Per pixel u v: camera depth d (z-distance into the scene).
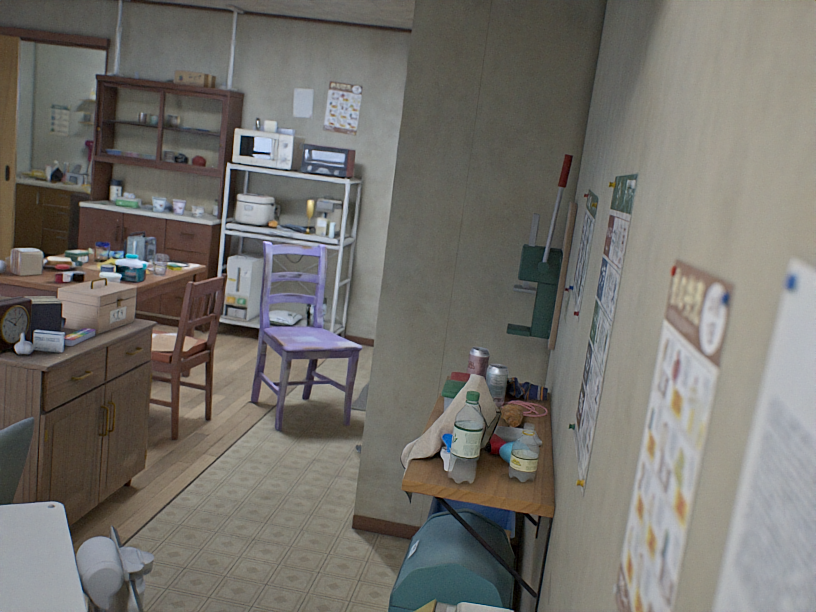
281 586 2.982
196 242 6.283
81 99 8.483
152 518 3.361
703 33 0.896
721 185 0.698
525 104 3.109
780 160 0.538
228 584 2.950
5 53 6.691
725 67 0.755
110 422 3.250
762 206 0.564
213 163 6.608
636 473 0.897
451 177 3.196
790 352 0.457
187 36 6.486
